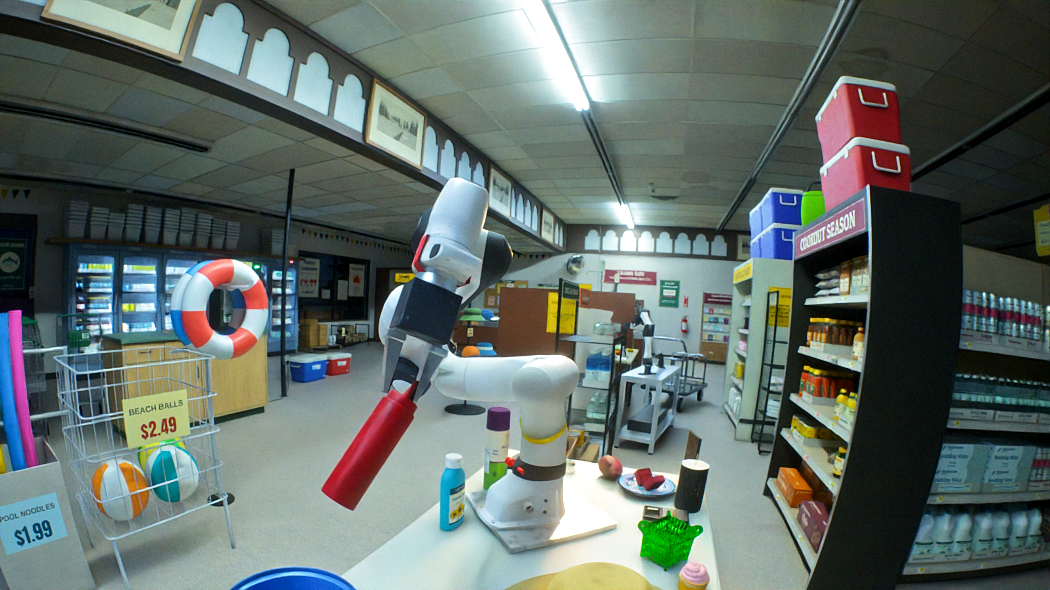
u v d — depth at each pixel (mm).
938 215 1124
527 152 6249
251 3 2299
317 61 3108
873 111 1431
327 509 2290
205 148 3353
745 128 4272
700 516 974
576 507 1018
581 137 5441
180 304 1783
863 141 1468
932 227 1146
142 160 3579
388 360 596
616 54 3257
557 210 10269
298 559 1756
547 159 6514
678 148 5352
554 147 5933
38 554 911
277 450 3111
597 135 5051
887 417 1301
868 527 1334
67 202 4082
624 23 2756
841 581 1381
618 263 11464
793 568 1667
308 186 5426
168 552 1557
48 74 1480
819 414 1907
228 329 2107
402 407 573
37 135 2228
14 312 1042
